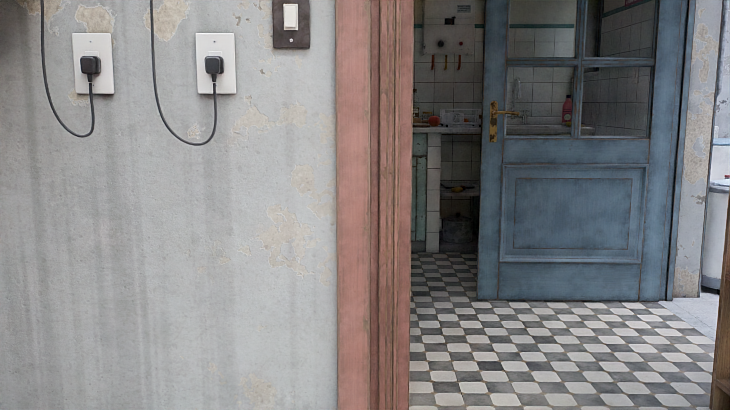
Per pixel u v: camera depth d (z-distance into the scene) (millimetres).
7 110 1292
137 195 1318
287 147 1300
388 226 1487
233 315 1357
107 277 1346
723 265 2181
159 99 1287
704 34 3330
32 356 1375
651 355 2746
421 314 3272
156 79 1280
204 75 1269
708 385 2456
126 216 1325
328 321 1358
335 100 1272
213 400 1388
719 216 3545
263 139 1298
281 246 1333
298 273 1342
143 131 1297
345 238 1313
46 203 1322
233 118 1292
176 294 1351
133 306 1355
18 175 1313
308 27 1255
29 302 1356
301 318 1357
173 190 1316
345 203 1301
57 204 1322
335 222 1324
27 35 1269
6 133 1300
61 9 1260
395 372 1548
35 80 1282
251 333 1363
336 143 1283
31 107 1291
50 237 1333
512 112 3264
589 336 2968
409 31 1505
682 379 2509
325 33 1264
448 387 2437
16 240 1335
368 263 1321
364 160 1287
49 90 1285
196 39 1258
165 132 1297
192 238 1331
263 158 1304
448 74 4941
